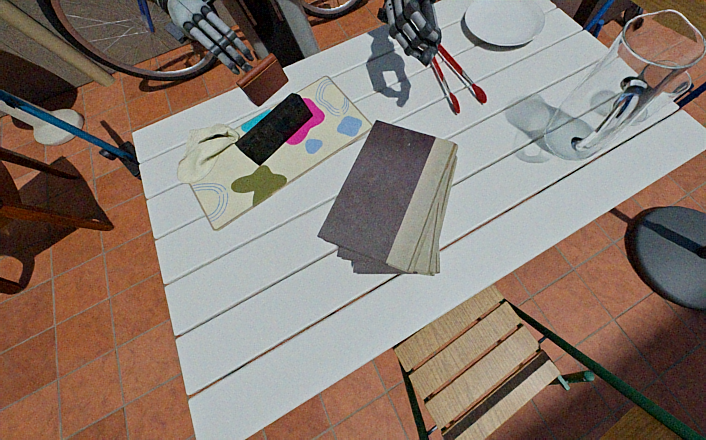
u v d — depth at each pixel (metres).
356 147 0.528
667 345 1.008
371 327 0.409
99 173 1.394
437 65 0.566
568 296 1.084
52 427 0.995
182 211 0.493
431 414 0.590
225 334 0.414
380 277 0.435
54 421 1.002
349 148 0.527
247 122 0.557
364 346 0.400
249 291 0.436
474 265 0.436
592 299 1.076
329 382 0.385
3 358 1.089
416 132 0.385
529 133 0.523
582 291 1.089
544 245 0.443
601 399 0.957
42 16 1.329
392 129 0.388
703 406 0.938
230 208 0.488
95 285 1.182
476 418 0.584
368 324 0.411
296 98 0.503
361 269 0.392
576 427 0.931
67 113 1.482
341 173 0.508
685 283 1.025
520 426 0.939
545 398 0.965
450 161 0.367
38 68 1.471
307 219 0.477
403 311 0.415
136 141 0.555
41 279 1.201
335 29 1.715
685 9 0.715
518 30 0.617
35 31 1.298
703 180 1.240
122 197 1.337
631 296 1.075
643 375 0.977
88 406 1.015
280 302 0.428
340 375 0.388
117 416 0.999
